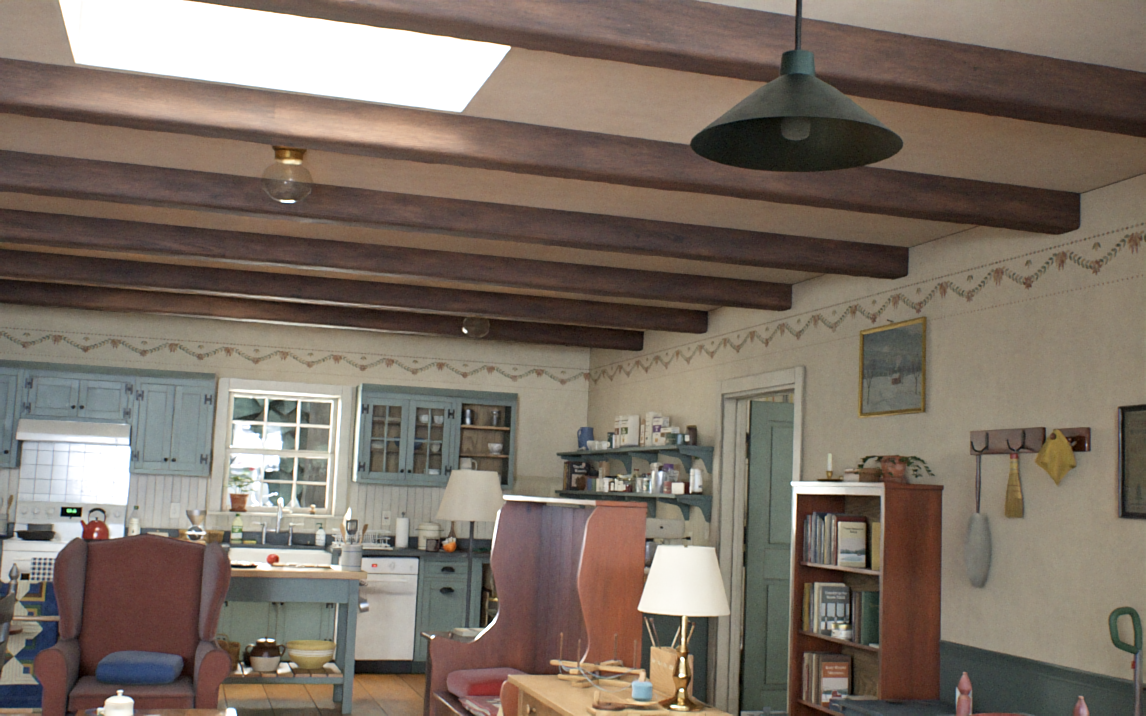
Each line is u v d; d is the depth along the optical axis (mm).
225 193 5384
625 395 10209
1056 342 5177
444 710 6090
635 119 4364
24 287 8656
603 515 5091
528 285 7061
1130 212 4820
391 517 10555
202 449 9880
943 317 5969
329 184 5506
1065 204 5074
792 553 6603
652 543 8509
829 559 6313
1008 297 5507
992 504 5506
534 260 7062
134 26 4062
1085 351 5006
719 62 3340
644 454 9380
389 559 9920
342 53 4245
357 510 10482
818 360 7123
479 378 10883
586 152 4520
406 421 10349
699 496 8364
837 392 6888
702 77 3903
